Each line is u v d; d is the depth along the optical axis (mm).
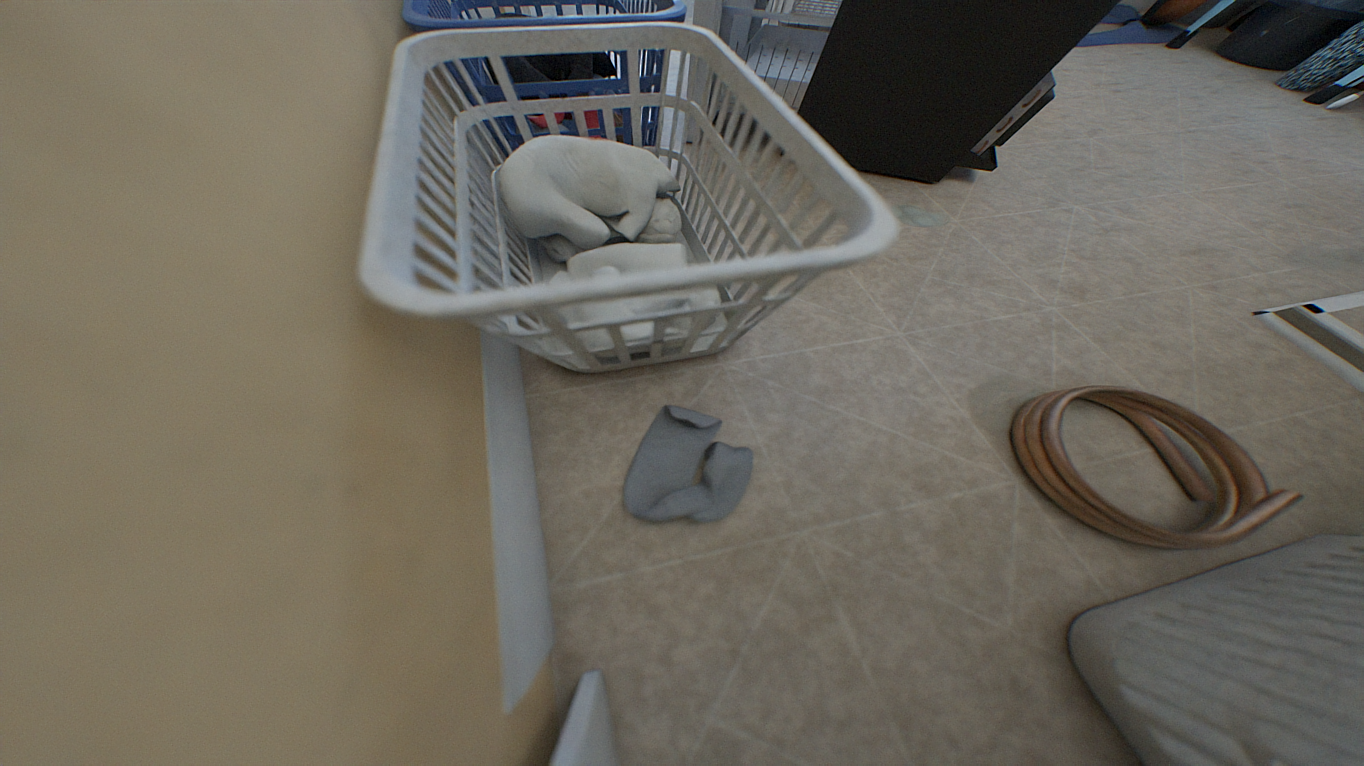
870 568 333
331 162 209
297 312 156
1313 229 623
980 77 491
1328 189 690
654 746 268
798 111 596
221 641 100
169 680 88
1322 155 757
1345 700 290
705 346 452
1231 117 838
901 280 530
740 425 403
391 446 187
